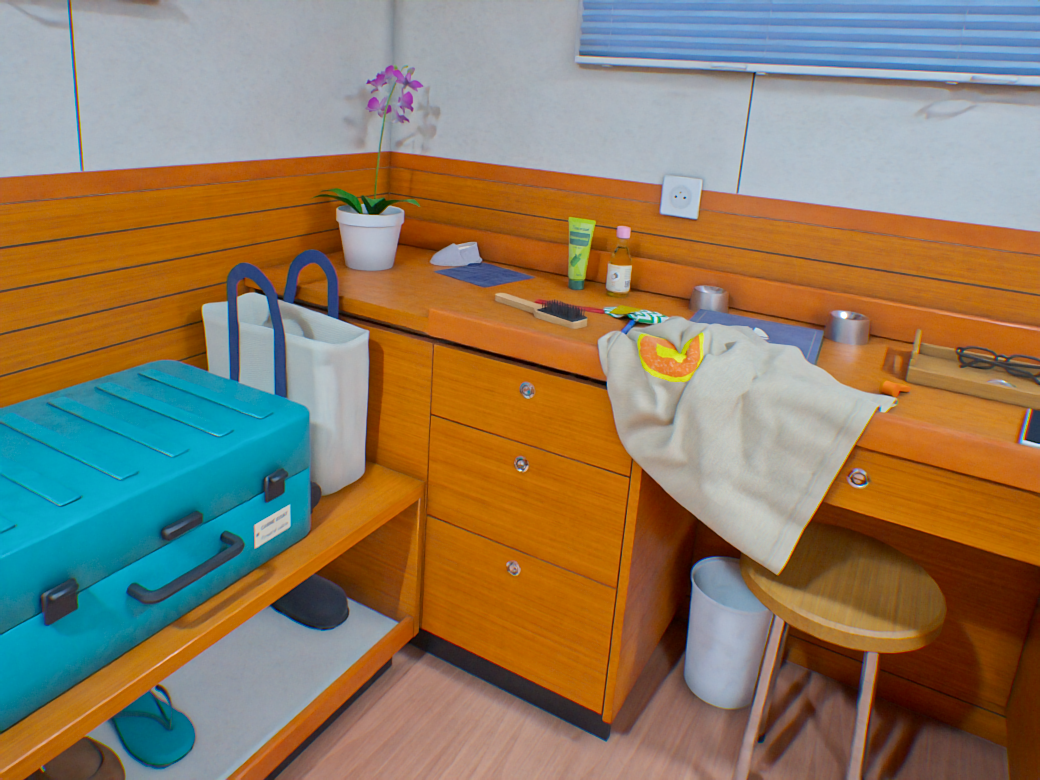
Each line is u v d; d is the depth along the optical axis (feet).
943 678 5.021
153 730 4.210
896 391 3.831
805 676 5.484
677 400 3.860
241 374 4.799
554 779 4.541
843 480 3.621
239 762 4.103
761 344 4.050
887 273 4.781
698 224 5.320
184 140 4.771
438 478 4.888
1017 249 4.412
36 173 4.035
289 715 4.421
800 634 5.523
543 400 4.377
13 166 3.930
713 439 3.709
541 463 4.468
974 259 4.532
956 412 3.702
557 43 5.583
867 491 3.575
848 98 4.702
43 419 3.826
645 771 4.634
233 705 4.465
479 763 4.615
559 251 5.824
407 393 4.881
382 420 5.035
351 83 5.964
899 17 4.439
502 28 5.781
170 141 4.687
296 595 5.165
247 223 5.327
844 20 4.561
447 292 5.200
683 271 5.366
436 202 6.392
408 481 4.926
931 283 4.670
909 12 4.414
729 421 3.735
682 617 5.980
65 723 2.983
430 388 4.778
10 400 4.138
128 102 4.405
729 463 3.732
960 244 4.551
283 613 5.222
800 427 3.601
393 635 4.968
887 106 4.605
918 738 5.008
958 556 4.832
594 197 5.671
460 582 4.966
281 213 5.584
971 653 4.905
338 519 4.459
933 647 5.015
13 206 3.966
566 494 4.422
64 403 3.989
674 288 5.423
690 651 5.256
